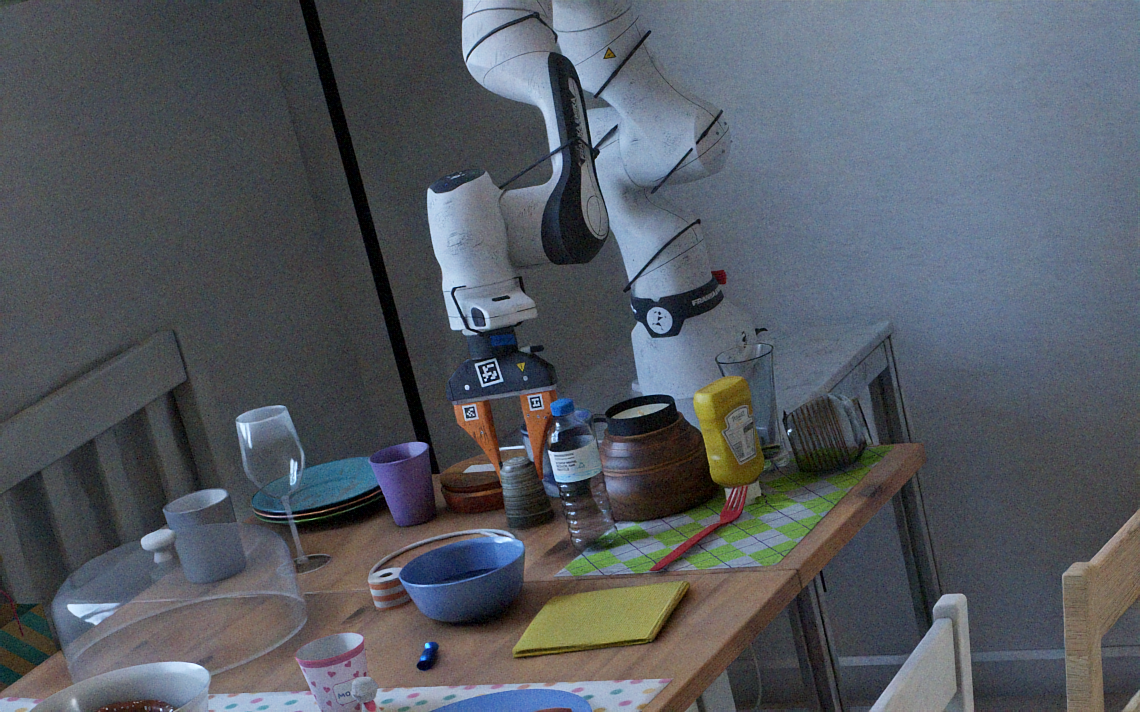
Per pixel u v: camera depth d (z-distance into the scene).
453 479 3.842
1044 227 4.569
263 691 3.376
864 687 5.010
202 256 4.720
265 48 4.886
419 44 4.806
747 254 4.762
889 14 4.511
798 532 3.516
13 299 4.316
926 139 4.575
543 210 3.671
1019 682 4.903
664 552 3.543
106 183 4.512
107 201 4.513
